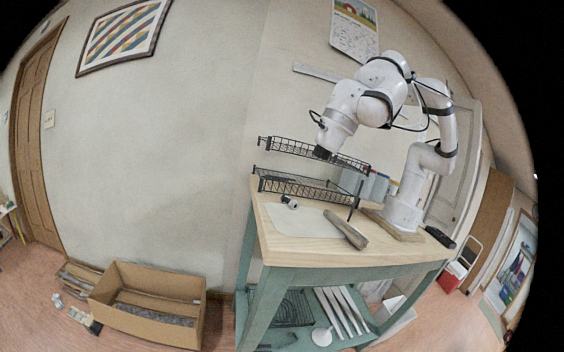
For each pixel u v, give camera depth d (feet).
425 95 0.584
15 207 1.774
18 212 2.037
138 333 1.871
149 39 1.257
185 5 1.027
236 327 2.351
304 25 1.335
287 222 1.086
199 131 2.069
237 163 2.315
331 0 0.964
